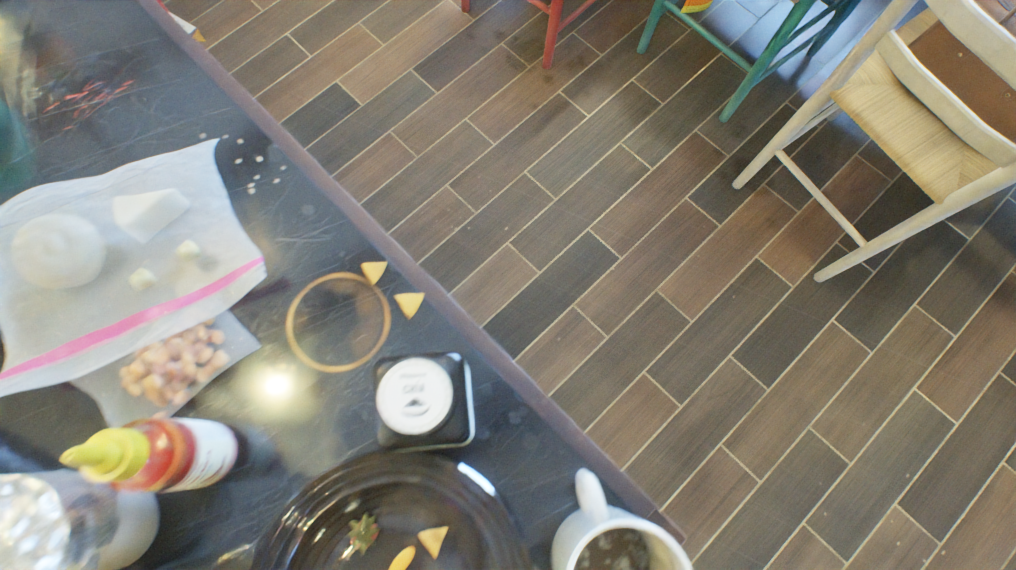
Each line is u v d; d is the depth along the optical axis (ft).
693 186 5.199
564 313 4.836
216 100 1.960
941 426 4.521
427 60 5.654
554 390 4.634
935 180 3.561
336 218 1.817
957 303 4.835
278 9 5.867
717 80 5.555
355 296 1.736
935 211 3.616
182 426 1.362
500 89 5.542
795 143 5.331
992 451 4.459
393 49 5.699
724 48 4.851
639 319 4.813
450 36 5.744
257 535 1.528
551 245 5.028
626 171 5.252
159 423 1.349
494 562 1.402
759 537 4.279
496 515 1.434
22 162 1.890
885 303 4.840
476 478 1.465
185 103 1.957
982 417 4.541
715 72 5.585
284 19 5.826
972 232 5.036
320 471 1.578
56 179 1.869
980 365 4.669
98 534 1.262
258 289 1.745
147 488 1.303
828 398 4.596
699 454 4.469
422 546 1.450
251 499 1.557
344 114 5.467
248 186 1.856
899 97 3.764
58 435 1.614
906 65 3.194
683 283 4.909
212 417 1.626
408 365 1.313
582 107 5.470
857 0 4.898
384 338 1.694
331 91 5.550
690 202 5.149
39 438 1.612
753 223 5.080
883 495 4.364
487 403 1.633
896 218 5.084
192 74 1.994
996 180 3.146
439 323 1.707
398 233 5.075
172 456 1.326
